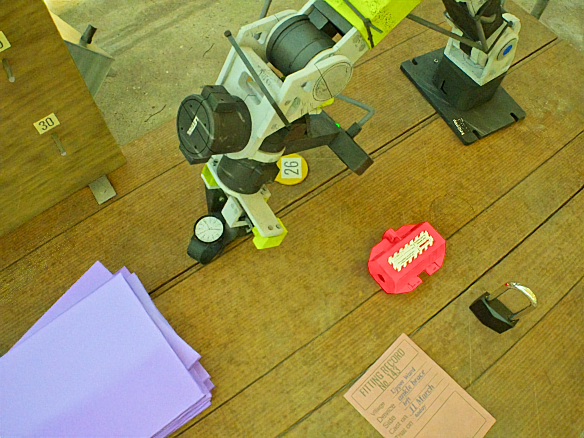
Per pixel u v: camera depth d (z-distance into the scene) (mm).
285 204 618
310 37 381
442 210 617
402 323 547
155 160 647
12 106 452
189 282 566
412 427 490
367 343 536
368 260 583
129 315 482
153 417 436
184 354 473
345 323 546
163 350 466
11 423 426
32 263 573
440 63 670
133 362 460
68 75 471
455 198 626
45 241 588
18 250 581
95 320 478
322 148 659
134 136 1590
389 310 554
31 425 426
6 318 539
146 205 614
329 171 642
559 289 567
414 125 683
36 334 469
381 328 544
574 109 706
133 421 433
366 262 582
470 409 499
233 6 1908
